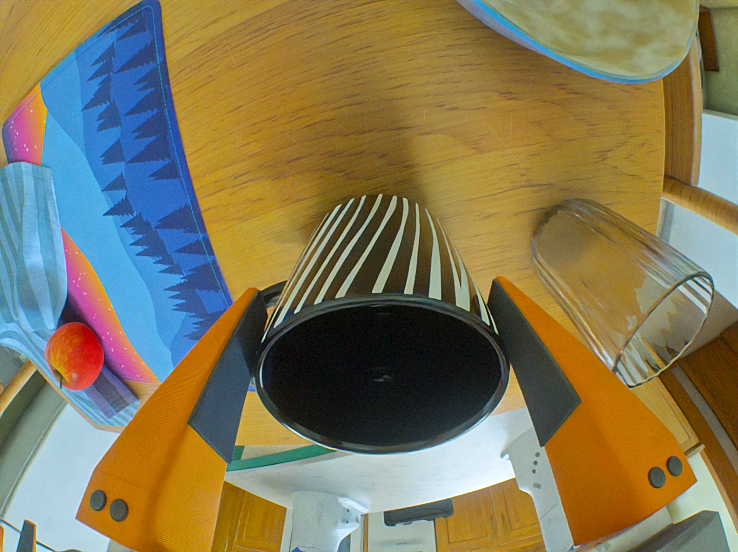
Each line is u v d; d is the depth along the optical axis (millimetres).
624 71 65
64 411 664
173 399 52
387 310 183
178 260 177
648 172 135
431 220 126
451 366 123
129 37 94
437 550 1321
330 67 119
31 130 109
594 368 54
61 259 174
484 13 64
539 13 90
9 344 234
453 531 1371
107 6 78
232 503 1842
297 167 148
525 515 1294
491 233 167
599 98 116
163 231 165
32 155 120
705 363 1220
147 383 265
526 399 72
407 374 139
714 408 912
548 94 120
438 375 127
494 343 73
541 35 89
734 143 361
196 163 144
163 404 51
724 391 971
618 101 114
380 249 84
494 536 1228
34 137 113
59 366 168
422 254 85
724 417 820
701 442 794
